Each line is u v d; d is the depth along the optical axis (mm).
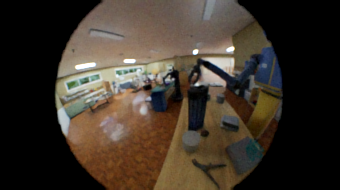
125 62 5888
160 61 10047
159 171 629
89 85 3438
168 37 2748
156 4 789
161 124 1636
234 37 1922
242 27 1130
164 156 866
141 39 2426
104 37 1287
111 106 3067
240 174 117
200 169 242
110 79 5388
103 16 589
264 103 422
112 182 340
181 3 801
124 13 794
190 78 701
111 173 465
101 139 1090
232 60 6572
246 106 1433
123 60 4943
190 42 3640
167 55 7152
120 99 3983
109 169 515
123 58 4400
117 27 1161
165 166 297
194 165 276
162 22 1532
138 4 680
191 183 178
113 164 623
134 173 565
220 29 1747
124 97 4261
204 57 7891
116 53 2989
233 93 2419
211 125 550
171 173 250
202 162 280
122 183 377
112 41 1731
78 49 955
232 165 187
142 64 10177
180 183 188
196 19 1395
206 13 1007
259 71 386
